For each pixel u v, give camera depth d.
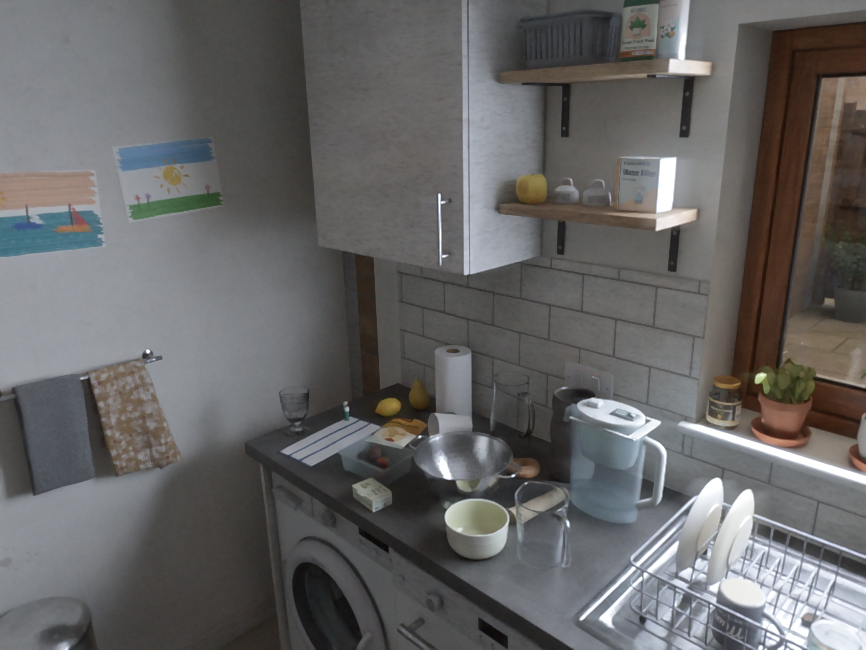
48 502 1.857
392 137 1.636
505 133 1.571
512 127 1.585
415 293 2.171
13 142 1.629
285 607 2.156
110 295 1.866
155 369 2.002
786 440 1.428
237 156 2.055
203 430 2.159
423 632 1.540
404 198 1.656
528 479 1.704
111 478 1.972
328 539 1.842
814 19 1.270
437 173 1.555
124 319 1.907
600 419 1.455
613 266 1.632
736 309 1.615
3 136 1.612
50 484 1.763
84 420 1.793
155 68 1.831
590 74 1.342
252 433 2.297
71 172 1.731
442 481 1.497
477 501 1.491
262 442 1.933
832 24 1.352
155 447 1.937
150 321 1.962
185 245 1.992
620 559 1.391
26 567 1.849
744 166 1.473
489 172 1.558
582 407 1.517
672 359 1.568
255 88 2.053
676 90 1.424
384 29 1.571
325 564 1.792
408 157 1.612
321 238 1.952
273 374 2.311
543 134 1.677
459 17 1.404
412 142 1.590
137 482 2.033
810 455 1.407
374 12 1.581
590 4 1.518
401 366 2.313
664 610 1.252
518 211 1.552
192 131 1.939
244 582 2.400
